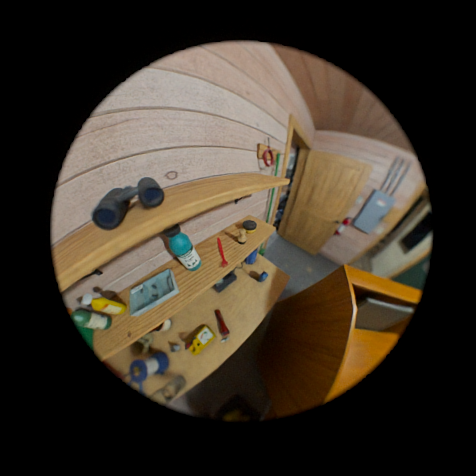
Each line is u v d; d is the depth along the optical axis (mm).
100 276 145
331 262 1632
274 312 970
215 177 338
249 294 591
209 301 542
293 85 250
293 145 3173
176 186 253
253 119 296
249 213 682
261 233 523
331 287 341
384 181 527
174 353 265
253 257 714
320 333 245
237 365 573
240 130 297
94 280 127
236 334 395
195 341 322
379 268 1061
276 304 1059
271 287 625
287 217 1945
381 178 545
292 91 282
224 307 519
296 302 617
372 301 177
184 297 257
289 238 2120
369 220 834
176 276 313
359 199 894
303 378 138
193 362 251
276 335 591
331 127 642
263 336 835
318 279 1385
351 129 485
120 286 212
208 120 204
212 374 472
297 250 1952
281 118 385
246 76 142
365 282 231
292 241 2094
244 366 564
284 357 324
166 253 346
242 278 686
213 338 348
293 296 723
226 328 400
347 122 418
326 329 232
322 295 379
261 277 592
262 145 401
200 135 222
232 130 278
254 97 223
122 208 95
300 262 1706
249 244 458
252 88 189
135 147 125
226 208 493
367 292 272
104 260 59
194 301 531
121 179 136
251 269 747
